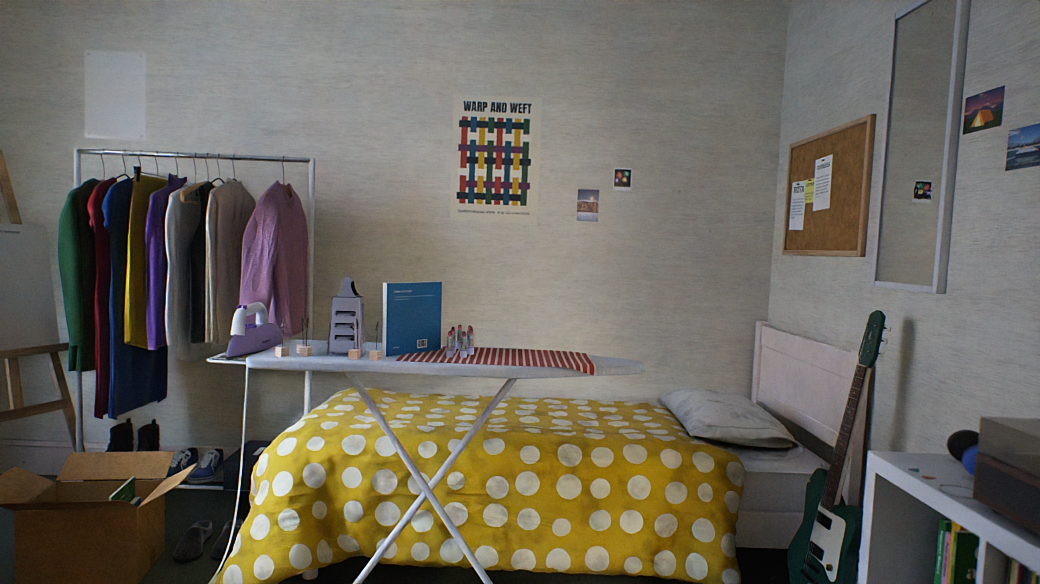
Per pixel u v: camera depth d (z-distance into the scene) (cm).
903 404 213.1
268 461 230.8
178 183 287.7
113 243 271.7
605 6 317.8
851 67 255.3
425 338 203.8
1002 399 170.5
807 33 296.0
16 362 291.6
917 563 154.2
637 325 328.8
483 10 317.9
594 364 191.9
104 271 275.5
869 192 237.9
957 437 148.7
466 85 320.4
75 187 287.9
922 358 204.3
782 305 311.5
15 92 320.6
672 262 326.5
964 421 184.4
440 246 325.9
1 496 226.6
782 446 248.9
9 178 296.3
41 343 301.9
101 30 318.5
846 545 200.4
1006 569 117.6
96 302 271.7
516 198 324.1
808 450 259.2
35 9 317.8
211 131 321.9
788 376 289.1
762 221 325.1
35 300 301.3
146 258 281.8
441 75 320.1
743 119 321.6
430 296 204.2
